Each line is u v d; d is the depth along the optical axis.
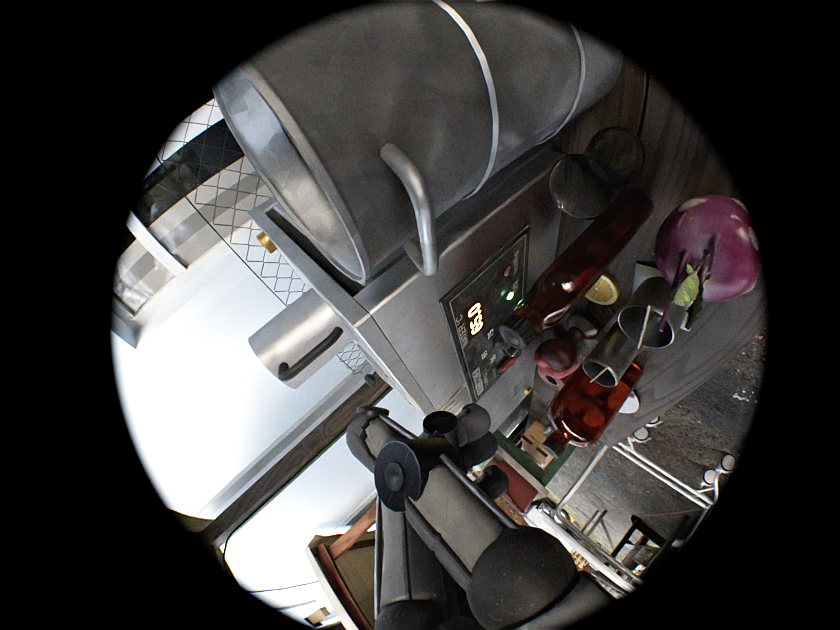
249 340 0.346
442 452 0.073
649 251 0.320
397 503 0.065
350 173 0.111
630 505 3.062
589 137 0.283
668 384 0.436
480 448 0.126
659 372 0.436
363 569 1.715
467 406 0.125
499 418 0.761
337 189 0.108
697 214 0.205
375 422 0.084
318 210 0.227
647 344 0.343
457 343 0.343
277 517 1.201
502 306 0.375
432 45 0.111
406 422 1.585
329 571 1.368
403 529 0.071
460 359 0.374
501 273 0.325
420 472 0.063
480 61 0.123
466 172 0.159
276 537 1.289
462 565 0.051
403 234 0.160
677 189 0.250
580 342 0.552
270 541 1.270
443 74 0.117
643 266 0.336
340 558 1.622
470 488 0.062
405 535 0.069
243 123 0.172
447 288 0.275
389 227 0.143
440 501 0.061
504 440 1.729
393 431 0.082
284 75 0.089
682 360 0.383
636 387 0.507
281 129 0.194
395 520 0.075
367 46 0.100
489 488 0.125
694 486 1.774
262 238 0.370
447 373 0.379
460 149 0.142
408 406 1.497
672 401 0.452
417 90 0.113
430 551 0.067
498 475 0.129
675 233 0.225
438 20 0.111
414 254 0.154
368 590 1.563
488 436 0.130
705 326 0.320
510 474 1.646
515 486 1.600
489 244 0.284
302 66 0.091
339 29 0.096
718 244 0.194
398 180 0.127
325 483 1.333
